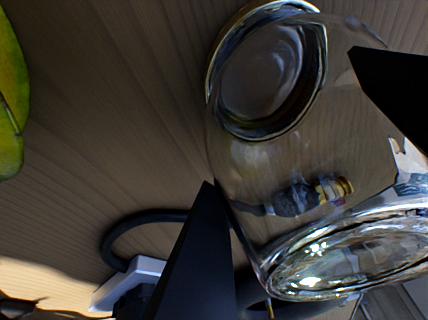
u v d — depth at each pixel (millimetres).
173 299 65
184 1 93
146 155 144
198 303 69
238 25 92
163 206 184
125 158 143
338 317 599
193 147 146
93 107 117
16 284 219
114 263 215
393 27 117
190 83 116
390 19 114
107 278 251
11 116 72
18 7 89
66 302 267
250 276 286
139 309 229
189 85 116
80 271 228
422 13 115
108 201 168
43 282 227
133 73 108
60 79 106
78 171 144
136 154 142
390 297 1734
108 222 185
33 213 162
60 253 201
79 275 233
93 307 252
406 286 1621
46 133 123
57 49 99
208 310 70
